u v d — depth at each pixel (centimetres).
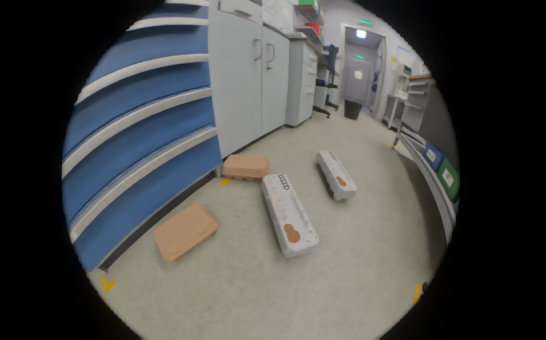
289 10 85.3
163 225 31.4
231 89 47.5
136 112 18.3
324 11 108.4
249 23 32.8
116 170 20.1
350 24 104.1
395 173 61.7
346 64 363.2
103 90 10.1
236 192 52.1
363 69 330.5
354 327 13.3
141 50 12.2
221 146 57.4
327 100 200.1
